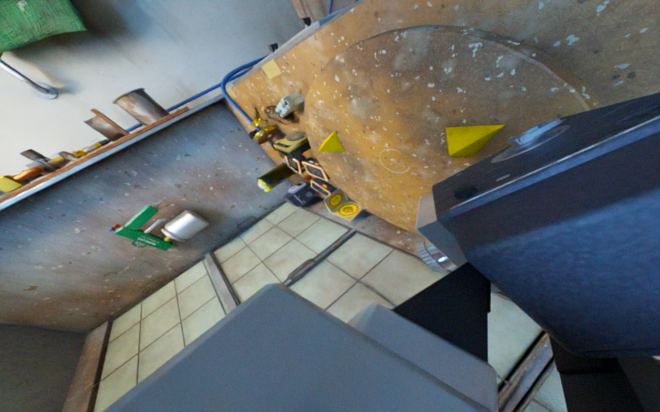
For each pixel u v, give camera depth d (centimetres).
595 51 17.1
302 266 69.7
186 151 79.7
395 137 32.7
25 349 71.6
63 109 72.4
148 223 83.7
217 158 86.5
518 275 5.2
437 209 9.1
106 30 69.9
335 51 31.8
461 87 21.4
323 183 77.8
